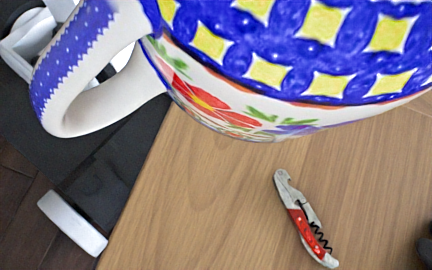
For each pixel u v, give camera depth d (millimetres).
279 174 446
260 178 452
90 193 943
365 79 69
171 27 74
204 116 121
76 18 84
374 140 486
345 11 59
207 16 66
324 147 475
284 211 442
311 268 424
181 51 77
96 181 937
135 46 120
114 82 133
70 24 86
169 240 417
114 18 78
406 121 500
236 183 447
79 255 1109
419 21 60
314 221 432
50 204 967
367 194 460
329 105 76
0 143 1192
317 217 444
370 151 480
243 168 454
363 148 480
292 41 63
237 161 456
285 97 75
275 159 462
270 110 83
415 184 472
